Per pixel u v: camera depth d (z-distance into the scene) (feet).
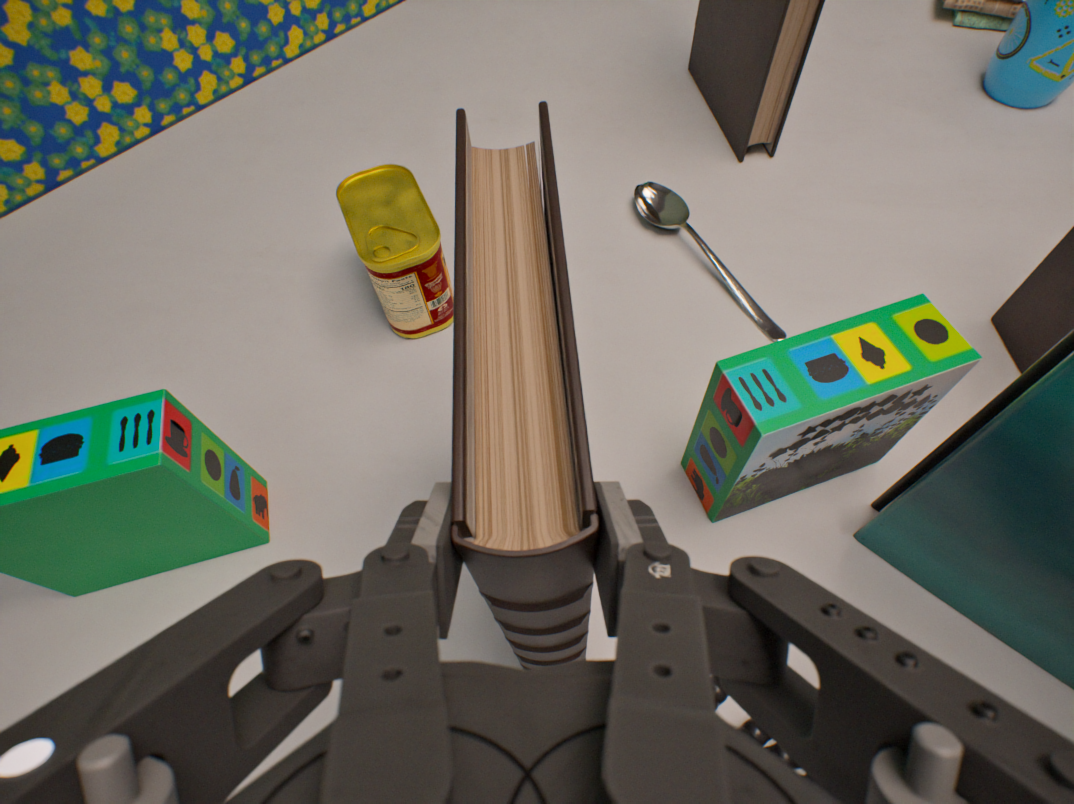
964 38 2.085
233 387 1.464
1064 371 0.684
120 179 1.903
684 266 1.598
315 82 2.136
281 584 0.338
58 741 0.229
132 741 0.244
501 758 0.226
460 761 0.225
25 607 1.207
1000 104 1.888
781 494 1.221
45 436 0.957
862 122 1.874
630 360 1.449
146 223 1.789
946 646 1.090
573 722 0.244
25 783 0.211
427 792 0.180
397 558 0.360
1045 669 1.057
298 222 1.760
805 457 1.065
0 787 0.209
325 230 1.737
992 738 0.233
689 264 1.601
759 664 0.347
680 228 1.672
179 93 2.002
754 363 0.965
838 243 1.615
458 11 2.345
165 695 0.257
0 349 1.562
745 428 0.944
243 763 0.302
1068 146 1.771
